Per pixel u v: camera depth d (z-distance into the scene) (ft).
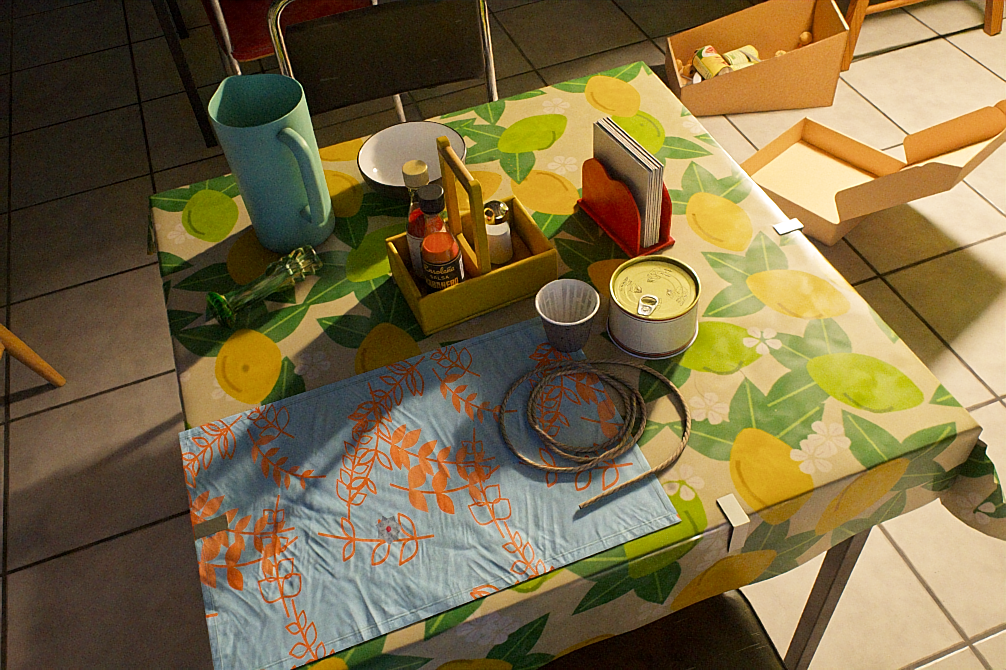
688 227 3.872
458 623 2.752
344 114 8.994
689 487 3.013
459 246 3.463
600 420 3.220
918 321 6.642
